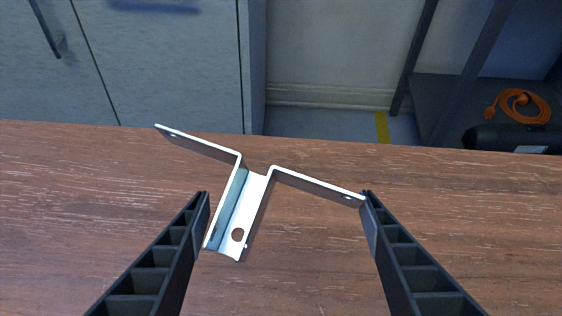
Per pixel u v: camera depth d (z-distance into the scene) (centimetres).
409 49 147.7
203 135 45.6
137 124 98.7
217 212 16.8
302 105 168.1
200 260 36.2
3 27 77.6
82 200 39.5
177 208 39.5
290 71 157.3
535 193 42.7
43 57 83.2
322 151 45.0
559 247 38.7
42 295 33.5
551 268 37.3
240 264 36.2
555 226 40.2
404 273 13.0
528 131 123.3
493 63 151.4
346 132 161.0
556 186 43.5
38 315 32.4
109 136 44.8
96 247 36.5
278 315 33.5
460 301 11.8
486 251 38.1
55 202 39.2
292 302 34.2
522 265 37.4
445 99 143.5
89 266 35.3
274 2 134.5
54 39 79.6
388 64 153.3
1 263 35.0
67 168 41.8
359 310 34.1
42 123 45.6
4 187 40.0
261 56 123.2
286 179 18.6
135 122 98.2
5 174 40.9
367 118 166.5
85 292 33.8
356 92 163.4
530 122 137.4
